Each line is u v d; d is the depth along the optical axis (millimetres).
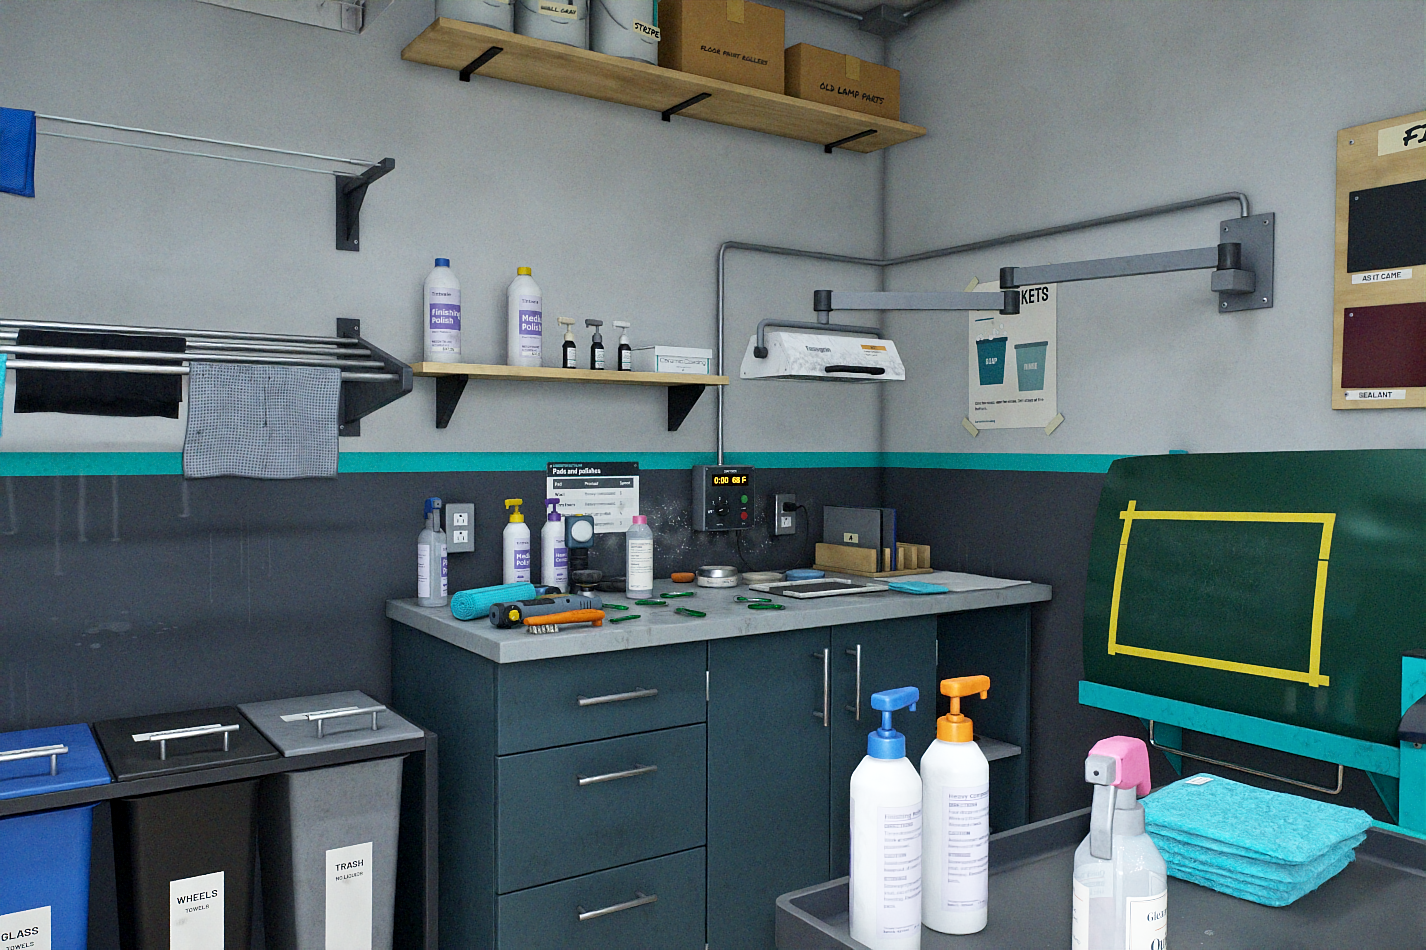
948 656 3077
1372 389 2165
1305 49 2277
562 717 2082
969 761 996
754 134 3050
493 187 2625
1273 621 2187
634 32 2585
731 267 3018
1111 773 733
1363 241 2172
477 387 2616
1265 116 2348
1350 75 2204
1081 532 2750
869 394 3314
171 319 2243
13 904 1762
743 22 2745
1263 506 2249
